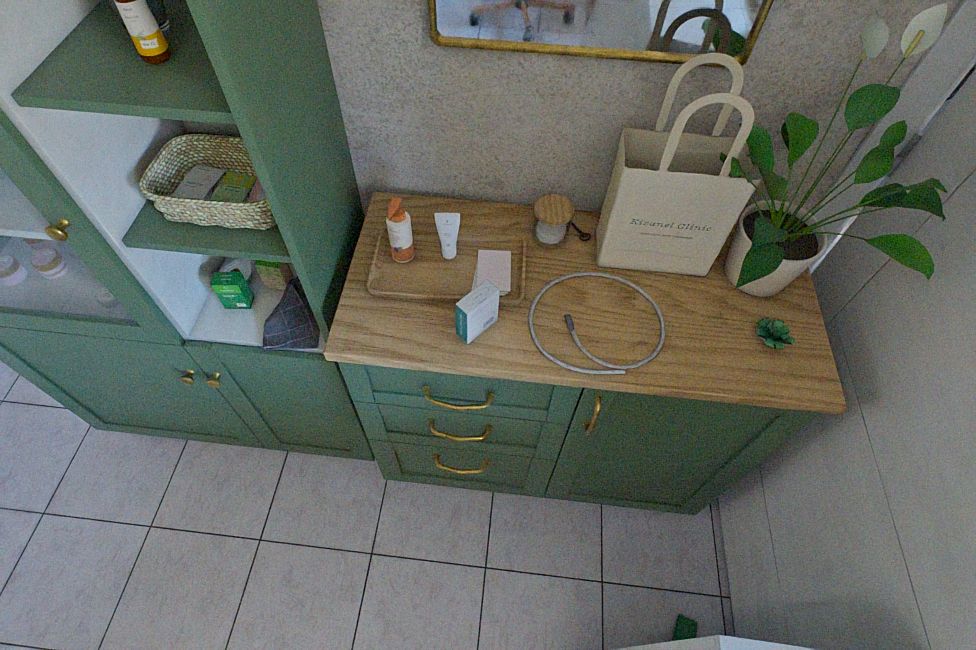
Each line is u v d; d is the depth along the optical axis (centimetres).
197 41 81.9
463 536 164.9
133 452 177.8
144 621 151.6
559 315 105.9
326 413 145.0
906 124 91.1
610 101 102.4
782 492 133.8
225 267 129.0
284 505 169.2
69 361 136.2
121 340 122.4
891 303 102.2
